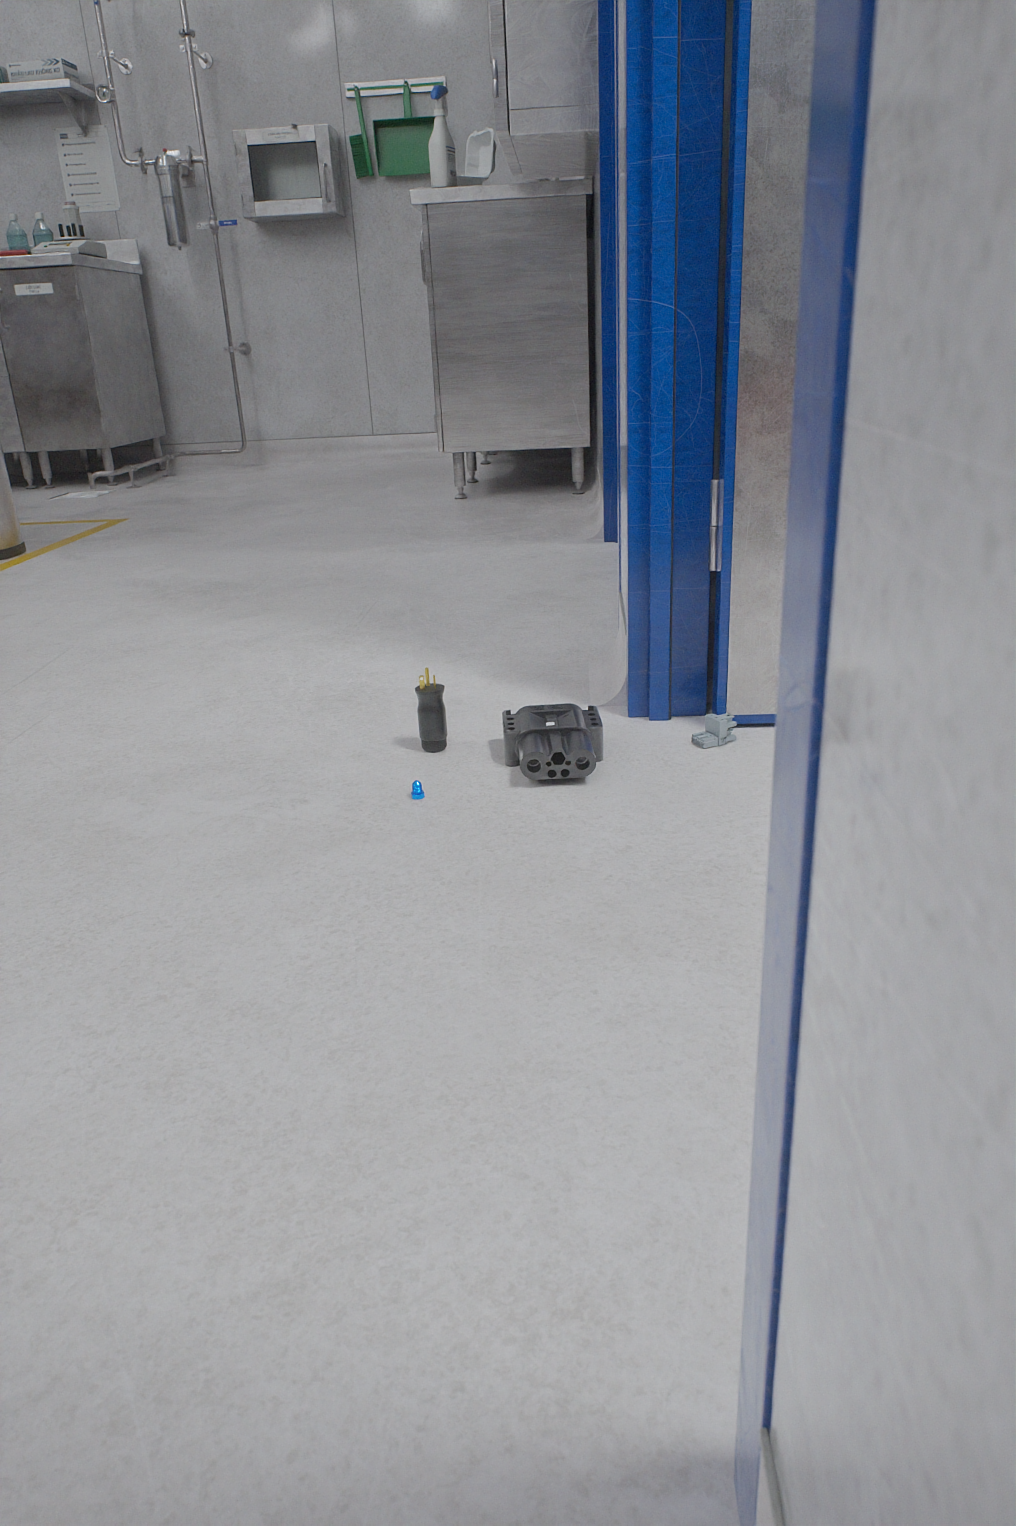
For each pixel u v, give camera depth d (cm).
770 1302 35.1
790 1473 33.1
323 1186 63.1
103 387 414.4
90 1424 49.7
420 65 421.3
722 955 84.4
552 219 305.6
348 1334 53.5
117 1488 46.8
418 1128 67.4
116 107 415.5
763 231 110.1
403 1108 69.3
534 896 94.8
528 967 84.1
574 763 116.5
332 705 148.7
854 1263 24.4
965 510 16.4
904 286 19.2
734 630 127.0
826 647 26.1
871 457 21.6
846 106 22.2
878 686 21.4
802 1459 31.1
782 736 30.8
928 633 18.3
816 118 25.0
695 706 136.7
